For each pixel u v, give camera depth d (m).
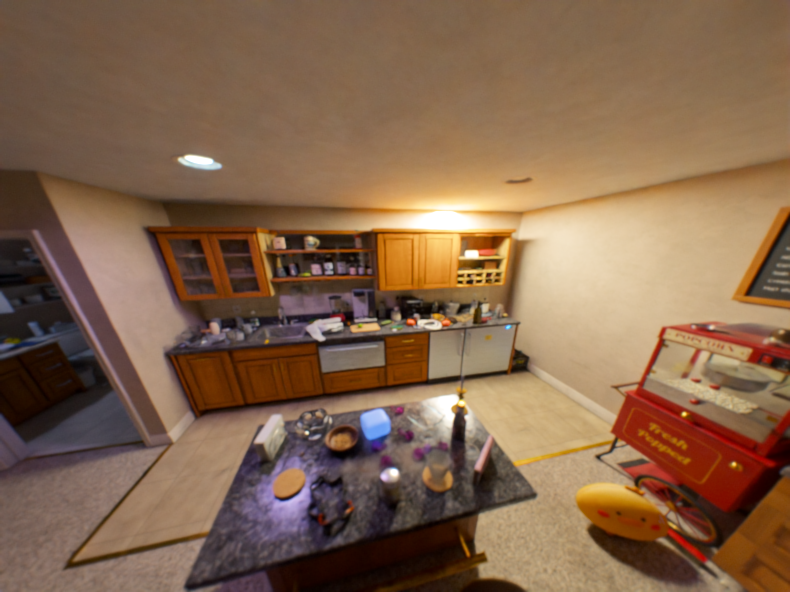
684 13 0.406
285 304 2.499
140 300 1.682
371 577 1.077
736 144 0.943
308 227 2.292
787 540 0.866
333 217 2.308
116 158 1.017
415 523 0.681
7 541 1.225
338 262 2.343
